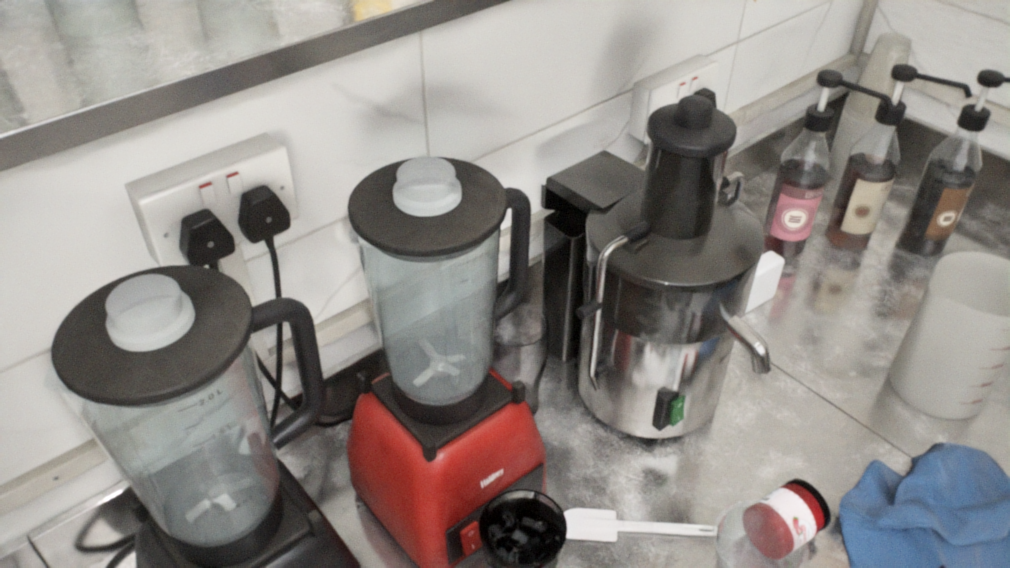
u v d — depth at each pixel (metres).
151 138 0.746
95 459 0.869
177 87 0.506
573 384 1.157
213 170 0.764
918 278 1.331
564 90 1.085
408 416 0.865
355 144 0.903
